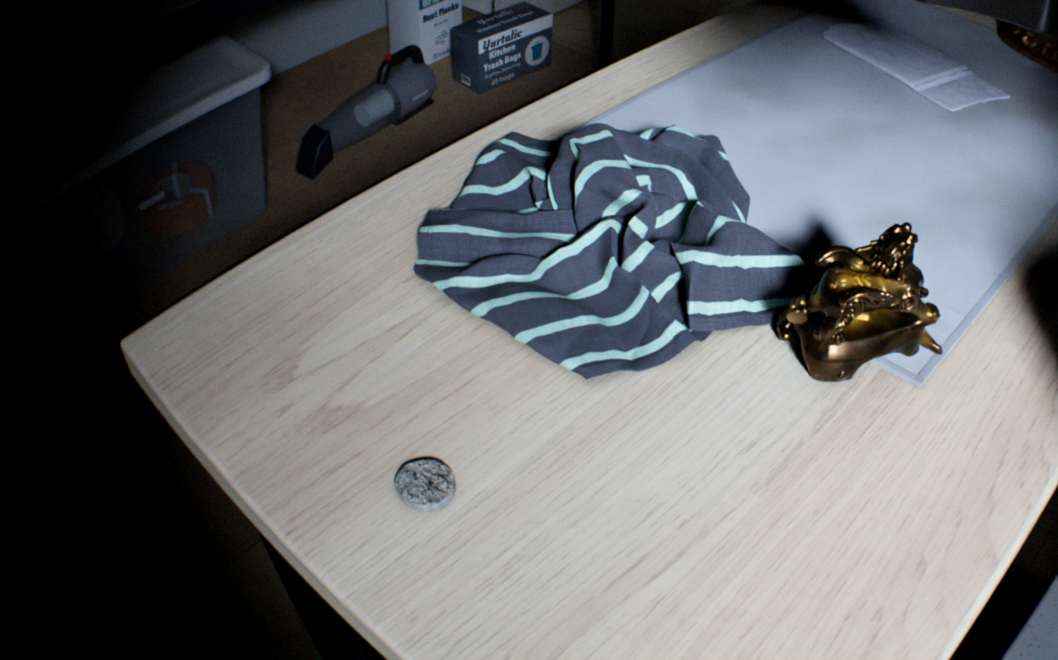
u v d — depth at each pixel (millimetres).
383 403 456
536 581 389
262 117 1932
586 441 457
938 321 551
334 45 2254
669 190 590
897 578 412
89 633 1006
